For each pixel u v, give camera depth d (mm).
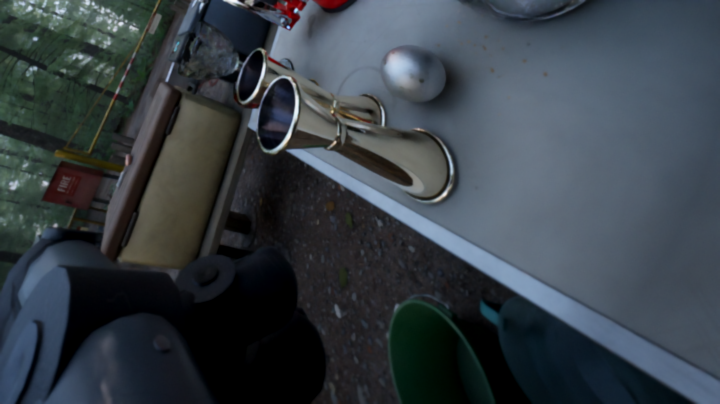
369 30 310
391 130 191
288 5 415
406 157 180
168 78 3742
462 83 203
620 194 126
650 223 117
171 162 1267
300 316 78
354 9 348
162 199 1229
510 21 193
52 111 15965
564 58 161
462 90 202
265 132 181
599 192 132
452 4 235
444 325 700
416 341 687
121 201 1195
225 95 1777
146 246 1178
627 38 143
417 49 208
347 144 174
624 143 131
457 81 207
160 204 1223
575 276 128
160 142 1268
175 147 1284
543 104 161
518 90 174
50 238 56
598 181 133
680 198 114
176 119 1307
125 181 1319
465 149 185
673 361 102
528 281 139
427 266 834
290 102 191
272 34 1520
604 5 155
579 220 133
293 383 68
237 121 1409
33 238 16615
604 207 129
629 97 135
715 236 105
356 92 290
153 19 5964
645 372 106
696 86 121
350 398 870
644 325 110
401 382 636
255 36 1546
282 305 68
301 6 382
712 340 98
